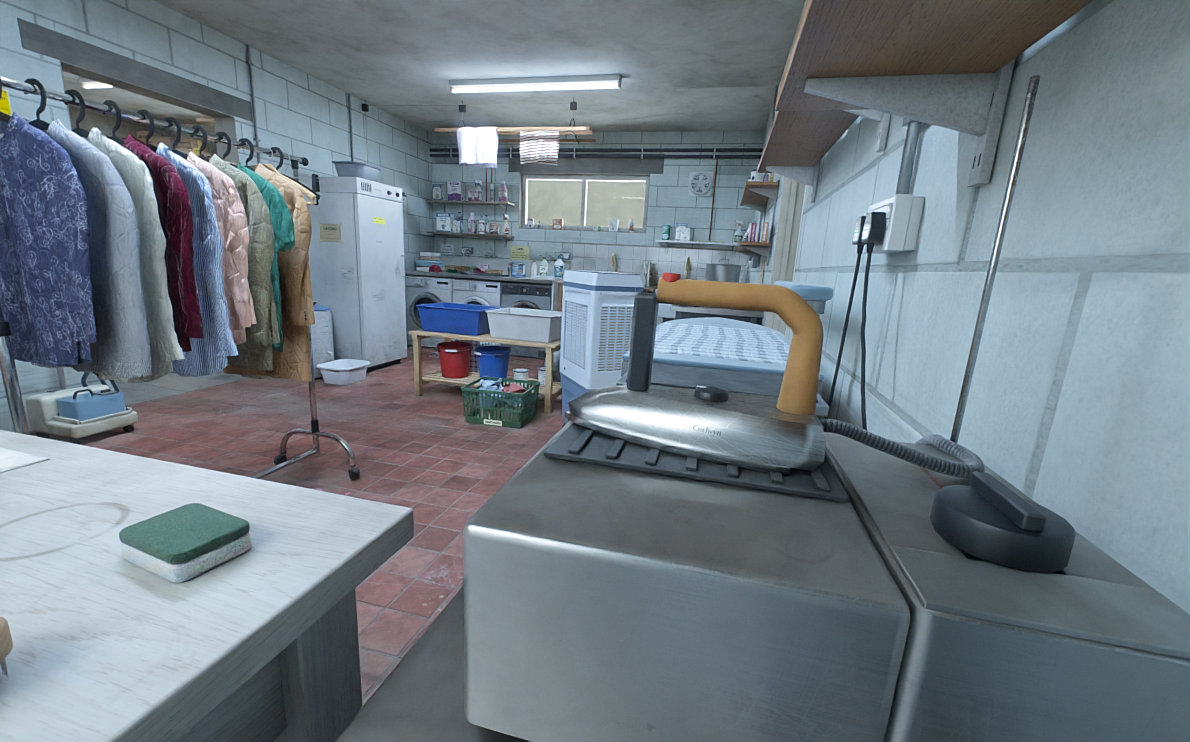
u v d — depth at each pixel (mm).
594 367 2718
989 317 533
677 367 947
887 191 918
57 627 275
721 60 3451
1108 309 370
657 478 341
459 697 334
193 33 3290
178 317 1541
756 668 244
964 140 631
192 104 3349
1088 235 400
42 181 1240
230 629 281
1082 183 413
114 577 319
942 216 672
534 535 264
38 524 372
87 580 314
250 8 3080
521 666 280
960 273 608
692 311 3157
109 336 1416
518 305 5413
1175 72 336
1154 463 319
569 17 2968
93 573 321
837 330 1188
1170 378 315
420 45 3483
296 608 310
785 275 2826
